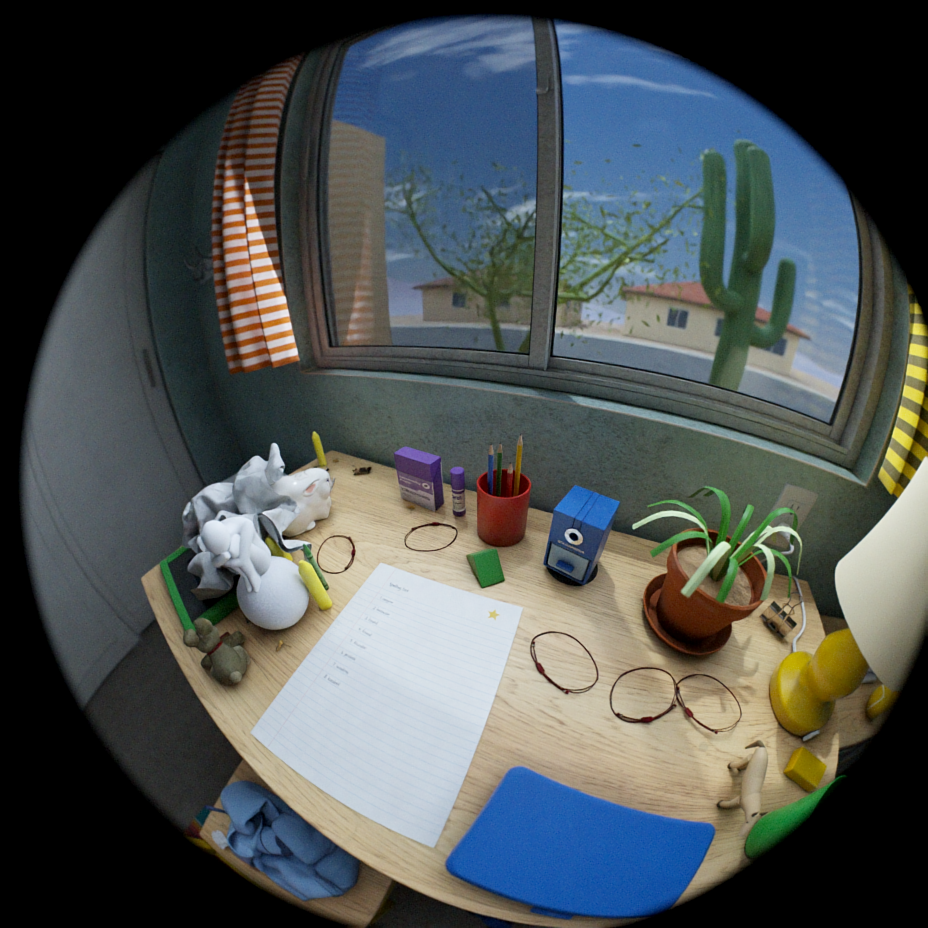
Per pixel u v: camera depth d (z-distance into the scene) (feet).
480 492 1.352
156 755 1.124
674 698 0.792
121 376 1.910
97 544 1.835
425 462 1.538
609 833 0.386
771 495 1.119
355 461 2.192
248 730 0.630
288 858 0.529
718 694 0.764
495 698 0.852
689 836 0.310
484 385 1.617
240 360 1.683
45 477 0.950
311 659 0.911
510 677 0.916
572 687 0.876
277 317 1.638
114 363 1.757
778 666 0.745
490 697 0.852
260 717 0.684
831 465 0.952
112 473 2.040
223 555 0.715
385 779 0.602
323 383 2.095
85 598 1.472
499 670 0.936
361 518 1.626
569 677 0.908
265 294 1.500
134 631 2.270
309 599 1.143
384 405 1.929
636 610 1.130
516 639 1.044
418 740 0.719
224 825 0.545
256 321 1.636
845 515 0.915
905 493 0.316
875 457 0.729
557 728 0.759
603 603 1.172
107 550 1.991
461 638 1.042
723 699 0.742
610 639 1.026
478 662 0.961
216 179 0.909
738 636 0.950
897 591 0.256
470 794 0.587
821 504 0.983
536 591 1.237
